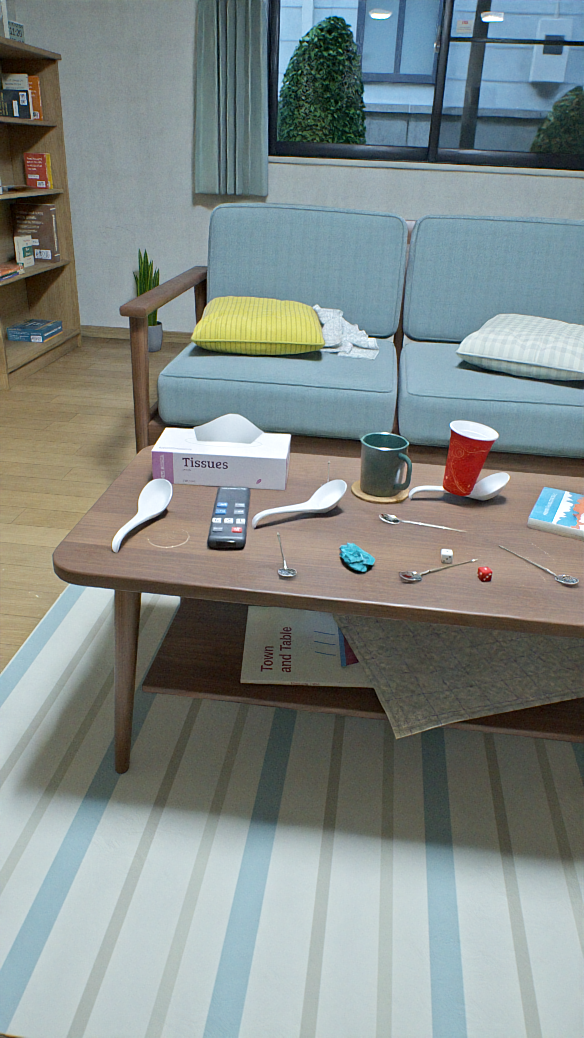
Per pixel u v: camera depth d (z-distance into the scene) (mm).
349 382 1871
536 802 1168
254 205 2288
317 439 1942
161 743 1254
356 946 942
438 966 922
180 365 1946
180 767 1207
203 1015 858
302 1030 847
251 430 1250
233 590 955
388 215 2239
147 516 1090
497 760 1248
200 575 980
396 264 2268
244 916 974
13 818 1101
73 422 2698
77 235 3693
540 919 985
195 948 931
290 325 1979
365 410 1861
